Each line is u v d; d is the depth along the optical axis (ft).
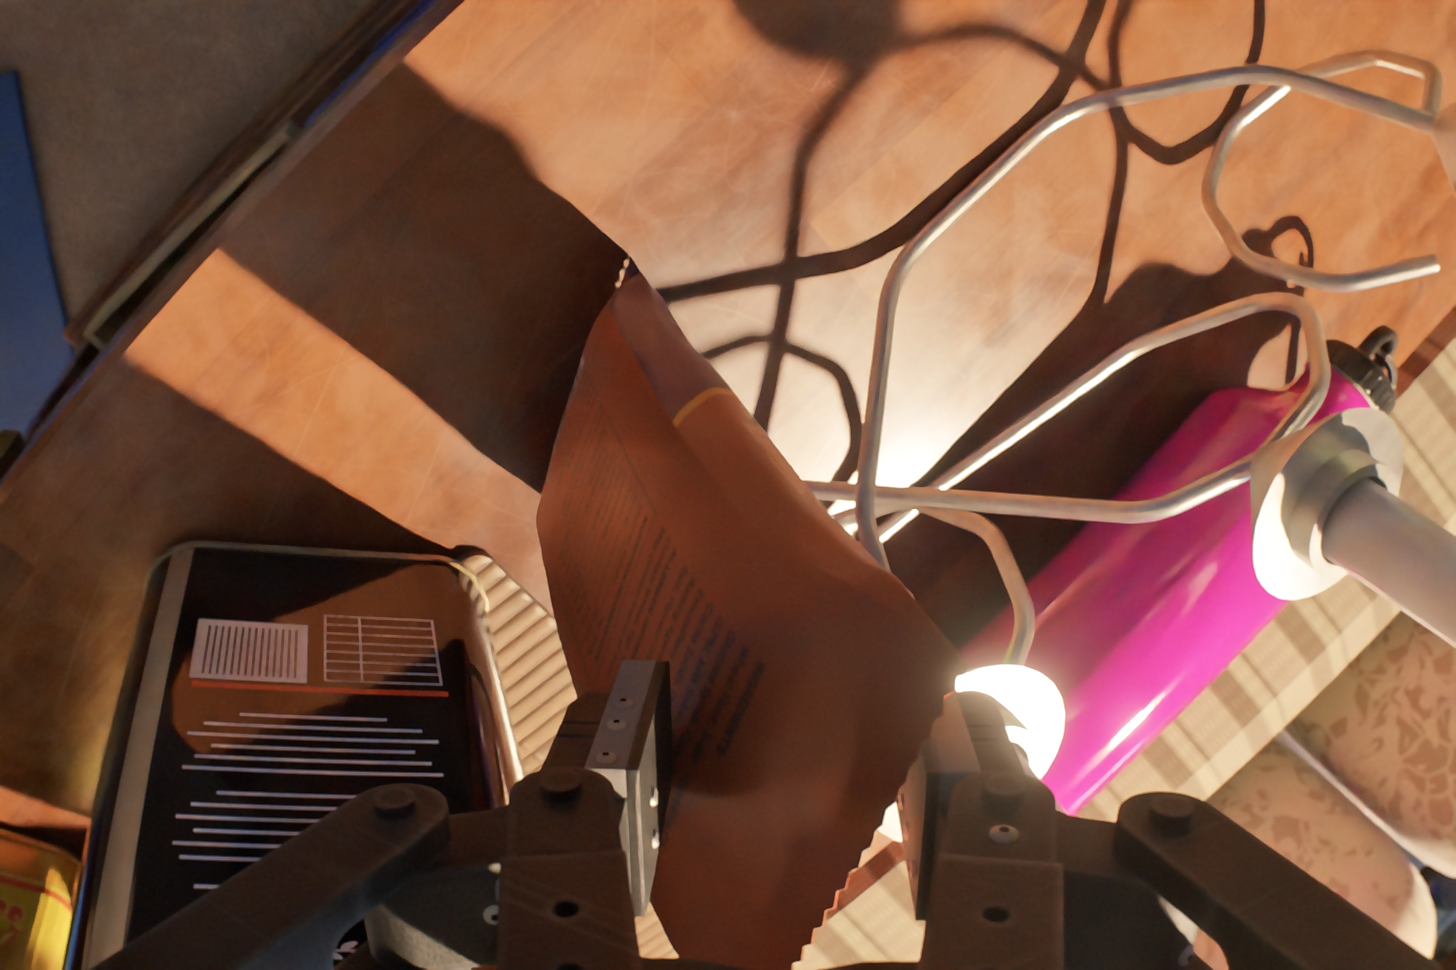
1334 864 1.714
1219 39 1.061
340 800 0.710
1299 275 0.965
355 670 0.849
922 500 1.006
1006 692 0.762
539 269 0.966
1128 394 1.228
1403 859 1.708
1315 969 0.277
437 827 0.378
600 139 0.930
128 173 3.086
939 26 0.972
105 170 3.058
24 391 3.219
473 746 0.800
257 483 0.970
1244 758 1.676
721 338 1.047
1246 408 1.121
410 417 0.989
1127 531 1.146
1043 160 1.064
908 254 1.039
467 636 0.940
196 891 0.601
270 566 0.957
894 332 1.100
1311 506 0.744
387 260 0.921
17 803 1.030
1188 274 1.180
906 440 1.161
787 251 1.028
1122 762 1.149
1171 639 1.099
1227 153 1.102
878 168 1.018
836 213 1.026
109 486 0.925
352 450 0.985
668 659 0.573
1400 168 1.214
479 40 0.863
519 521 1.068
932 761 0.426
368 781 0.735
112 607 0.975
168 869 0.609
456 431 1.008
